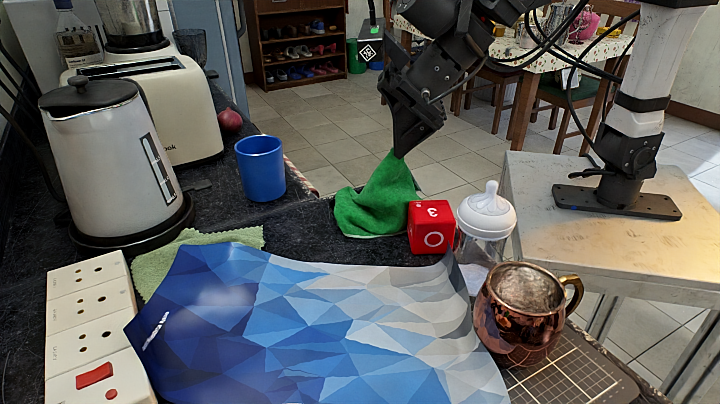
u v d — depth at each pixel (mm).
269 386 444
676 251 646
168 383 441
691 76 3131
